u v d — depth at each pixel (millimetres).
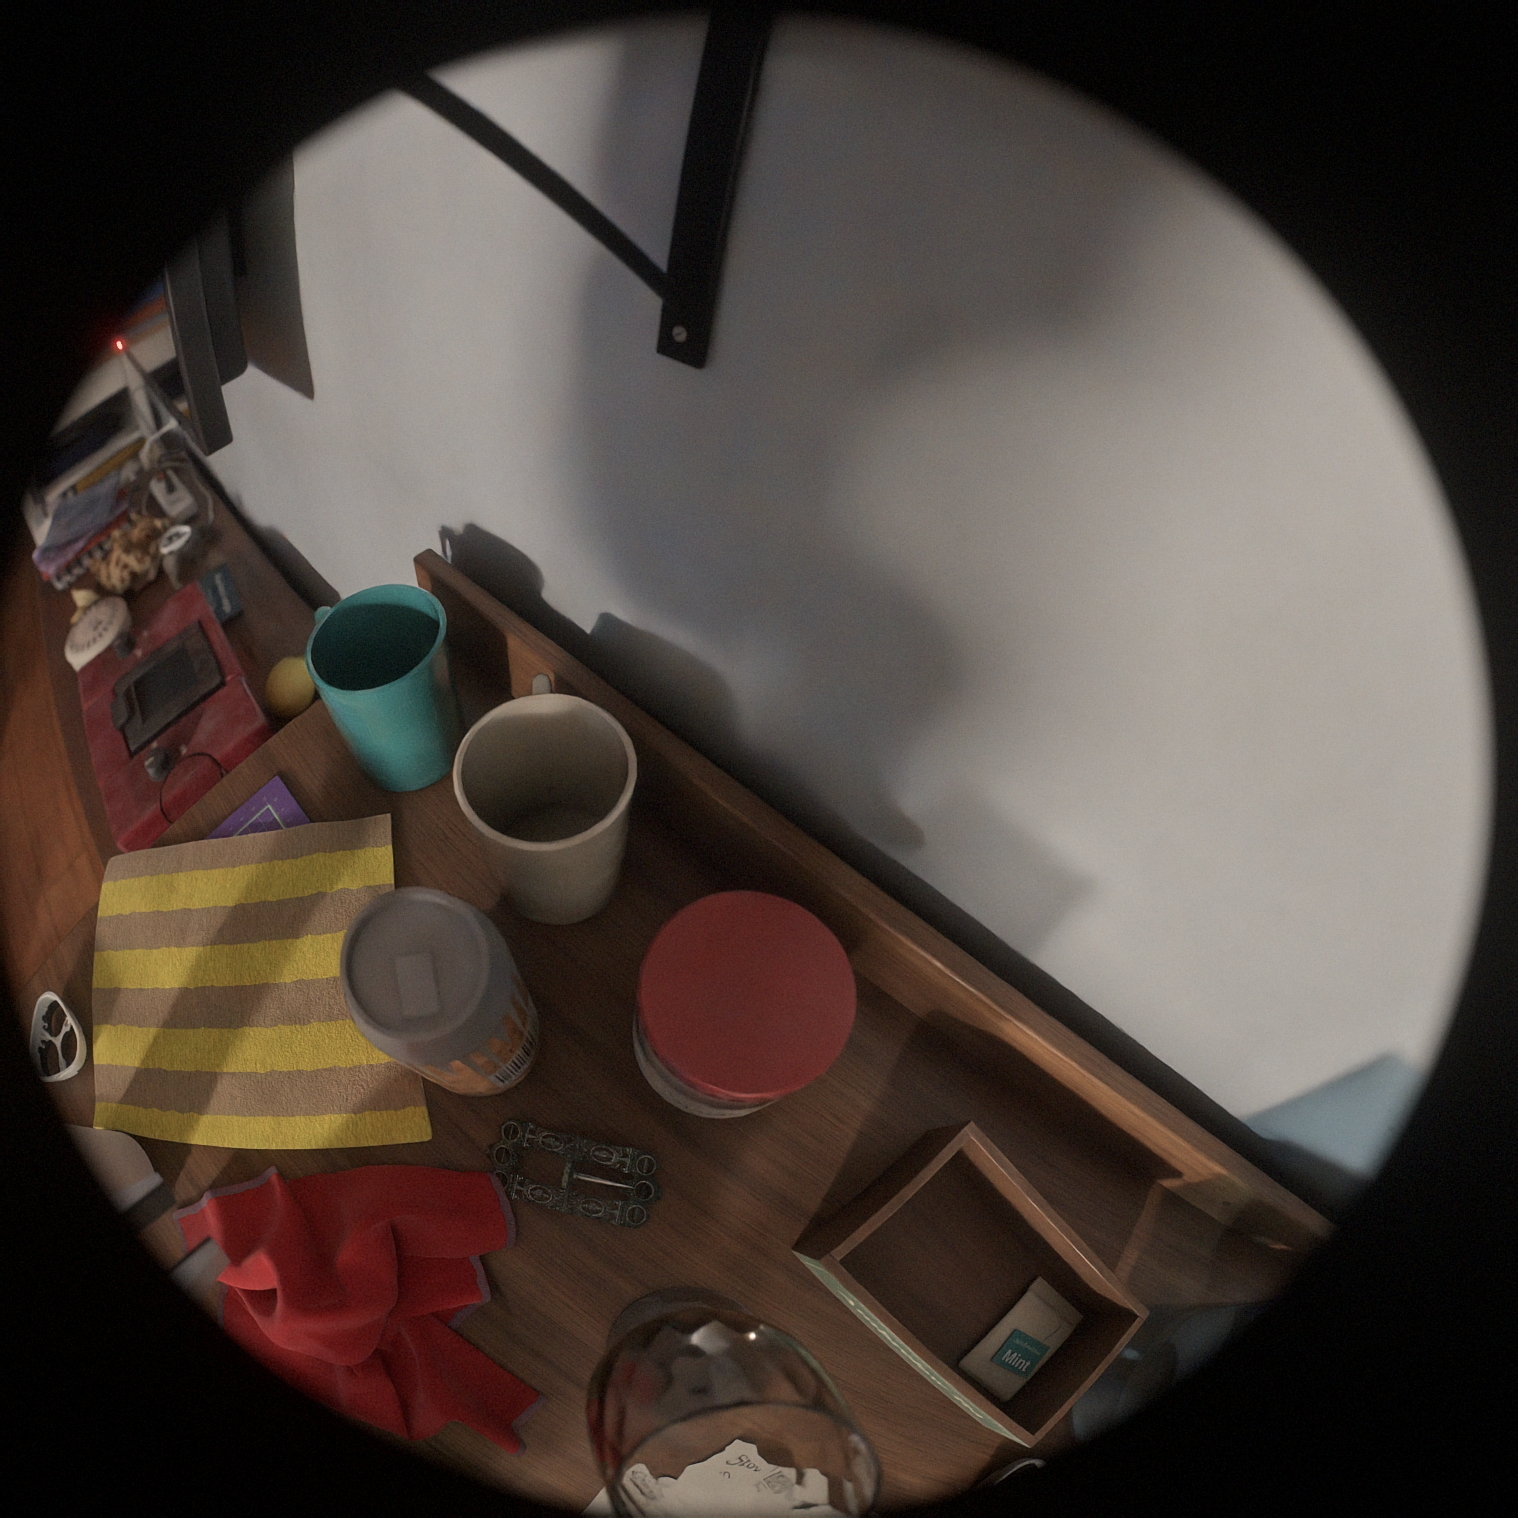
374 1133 258
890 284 157
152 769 455
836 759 313
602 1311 232
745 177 153
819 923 252
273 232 312
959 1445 195
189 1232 192
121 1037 236
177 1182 208
